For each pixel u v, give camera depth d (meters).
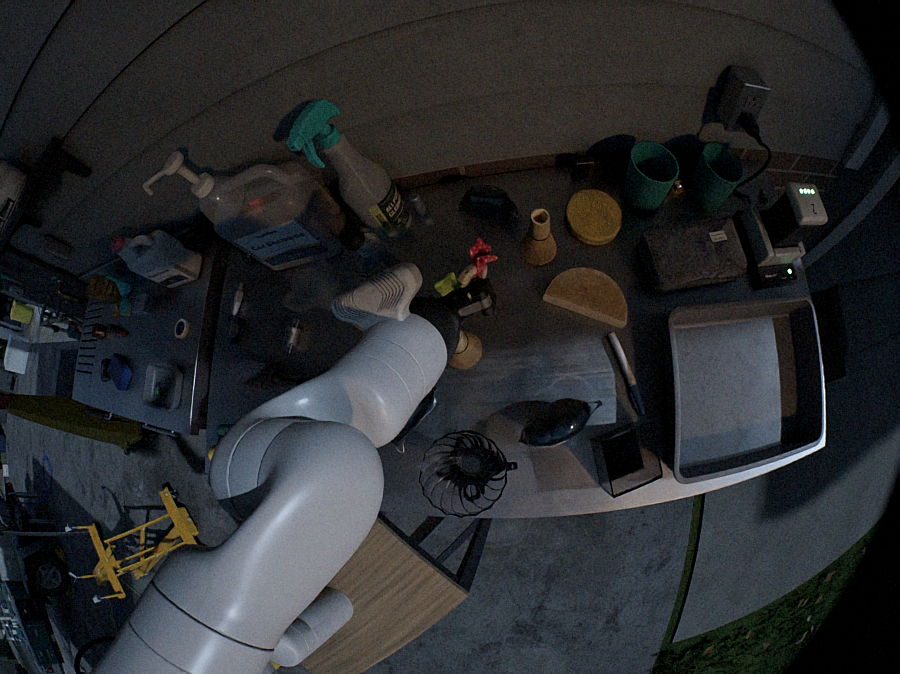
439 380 0.543
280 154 0.599
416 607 0.483
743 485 0.705
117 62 0.335
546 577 0.963
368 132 0.546
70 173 0.557
